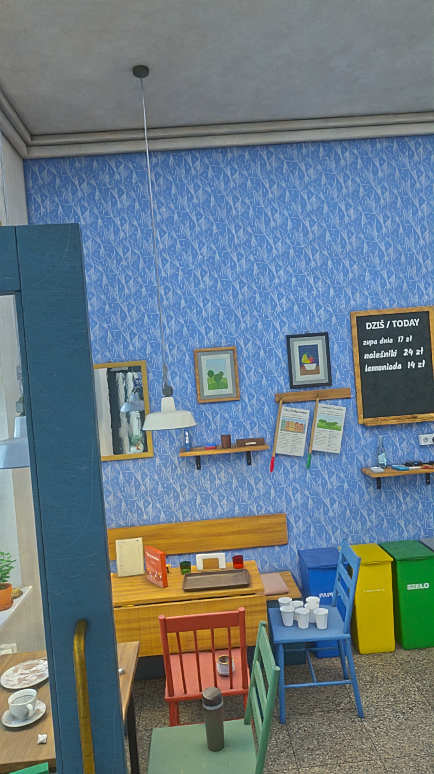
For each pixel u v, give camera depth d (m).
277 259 3.761
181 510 3.774
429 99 3.519
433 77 3.252
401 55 2.994
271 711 1.822
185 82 3.094
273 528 3.779
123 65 2.883
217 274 3.746
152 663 3.379
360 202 3.777
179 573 3.120
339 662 3.406
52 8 2.414
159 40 2.698
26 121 3.393
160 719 2.970
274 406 3.784
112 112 3.366
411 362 3.803
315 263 3.773
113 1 2.400
